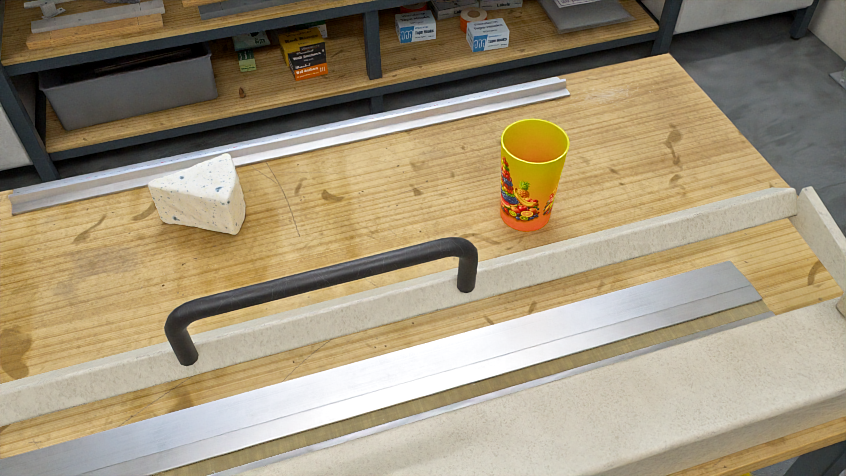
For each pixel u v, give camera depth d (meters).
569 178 1.033
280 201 1.007
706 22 2.528
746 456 0.767
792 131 2.425
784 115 2.477
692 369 0.748
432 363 0.837
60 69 2.383
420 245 0.649
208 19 2.041
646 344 0.852
